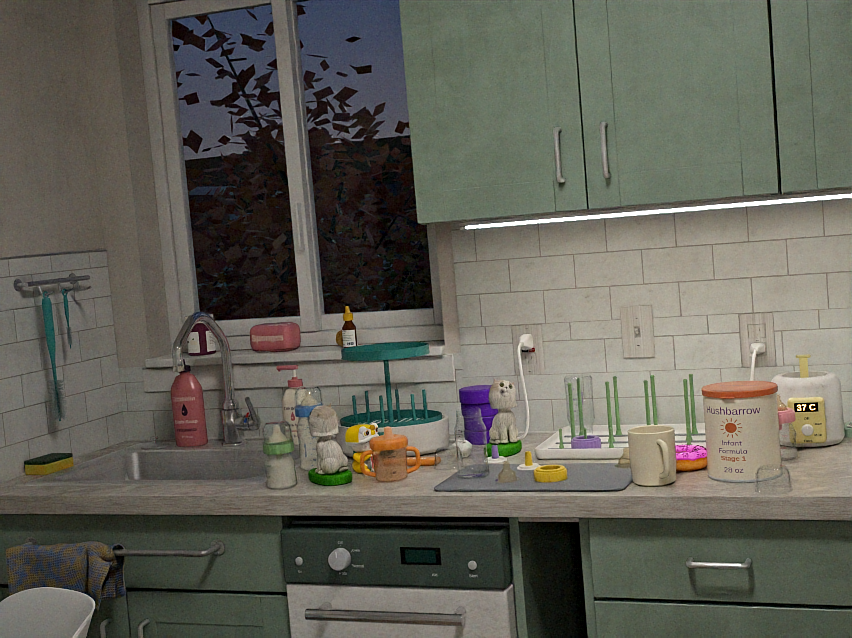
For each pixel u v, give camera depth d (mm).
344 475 2405
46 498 2552
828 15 2185
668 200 2314
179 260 3202
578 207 2376
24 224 2866
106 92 3102
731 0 2240
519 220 2478
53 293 2942
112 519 2528
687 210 2363
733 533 2082
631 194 2337
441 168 2466
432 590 2269
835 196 2265
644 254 2660
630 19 2307
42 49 2962
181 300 3212
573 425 2590
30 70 2916
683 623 2128
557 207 2390
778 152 2265
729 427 2140
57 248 2974
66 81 3041
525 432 2686
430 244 2988
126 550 2461
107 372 3124
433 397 2868
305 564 2352
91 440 3049
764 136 2242
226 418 2940
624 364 2700
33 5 2940
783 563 2058
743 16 2234
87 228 3088
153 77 3164
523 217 2475
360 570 2312
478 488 2240
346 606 2335
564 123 2369
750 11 2228
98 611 2561
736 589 2090
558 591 2464
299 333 3034
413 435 2607
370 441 2400
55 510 2547
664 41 2289
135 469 2989
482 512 2213
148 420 3152
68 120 3040
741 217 2581
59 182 2994
